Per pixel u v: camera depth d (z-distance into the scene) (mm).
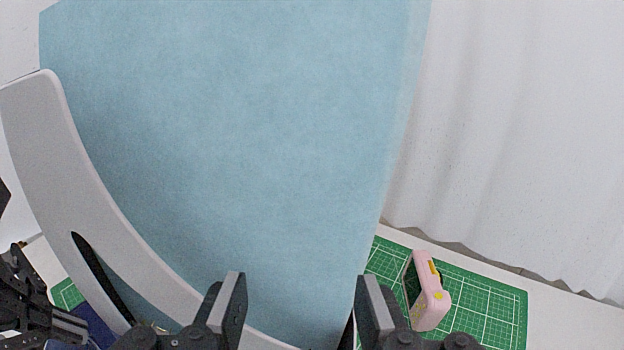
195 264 175
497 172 348
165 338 70
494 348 235
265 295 187
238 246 163
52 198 101
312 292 182
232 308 88
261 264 170
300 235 156
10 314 81
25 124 79
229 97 119
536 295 299
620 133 184
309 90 117
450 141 374
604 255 236
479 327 269
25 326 93
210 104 121
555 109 253
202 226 157
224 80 115
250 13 101
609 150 207
